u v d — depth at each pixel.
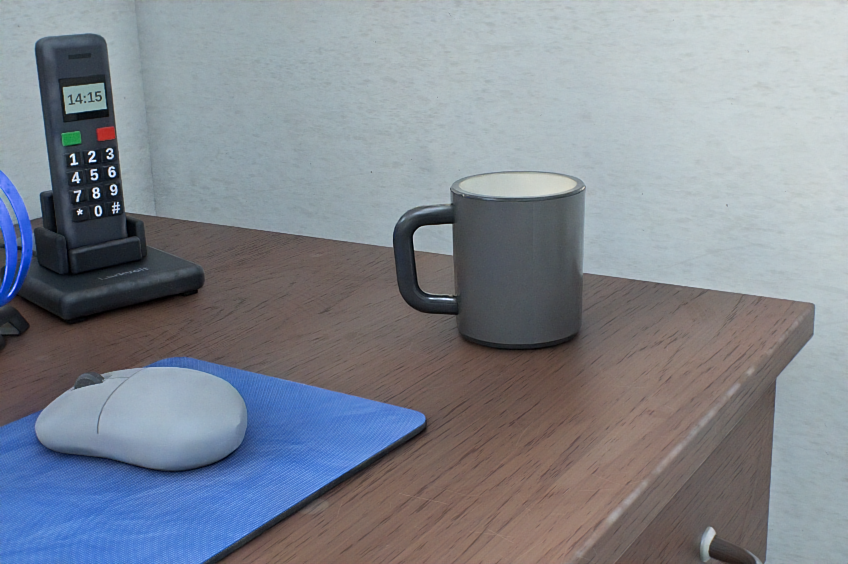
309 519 0.515
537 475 0.549
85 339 0.757
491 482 0.543
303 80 1.085
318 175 1.105
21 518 0.516
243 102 1.130
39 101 1.087
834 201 0.858
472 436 0.593
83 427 0.559
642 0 0.895
